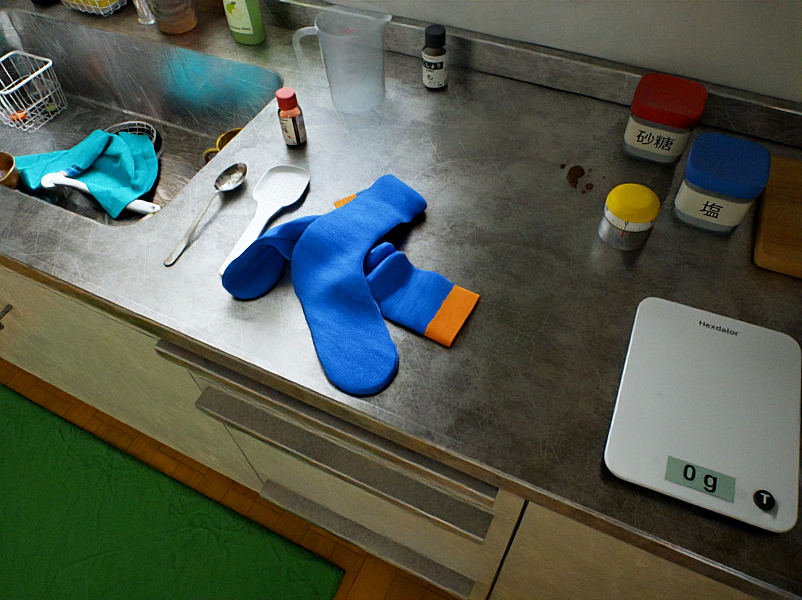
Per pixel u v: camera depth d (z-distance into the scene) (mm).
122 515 1374
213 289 695
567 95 907
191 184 811
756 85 798
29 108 1170
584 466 548
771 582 477
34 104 1176
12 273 880
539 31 881
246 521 1357
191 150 1152
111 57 1142
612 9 810
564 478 542
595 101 895
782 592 475
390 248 685
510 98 907
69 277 711
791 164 762
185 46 1041
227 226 758
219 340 646
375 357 619
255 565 1297
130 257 731
